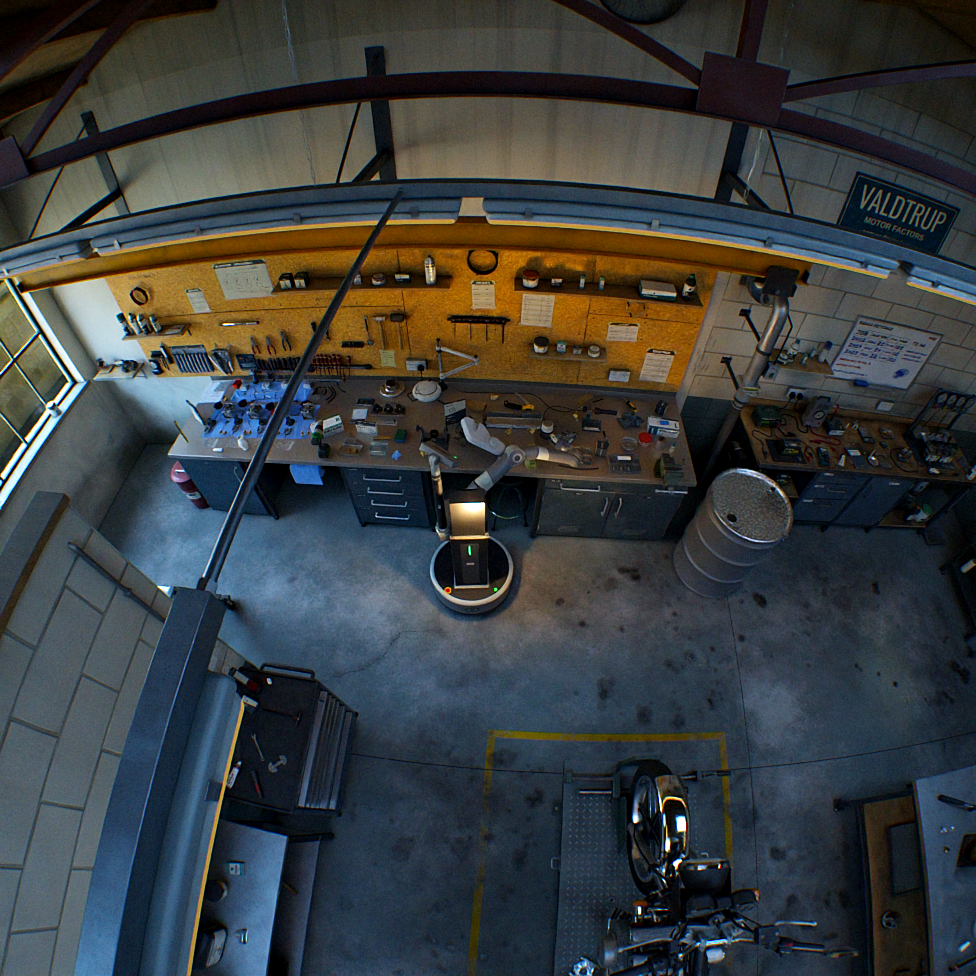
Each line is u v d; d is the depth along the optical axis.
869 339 2.947
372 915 2.293
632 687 3.180
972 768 1.832
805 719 2.924
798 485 3.569
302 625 3.494
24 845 0.895
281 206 1.434
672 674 3.220
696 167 2.289
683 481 3.145
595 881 1.971
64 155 1.041
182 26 1.736
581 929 1.823
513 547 3.897
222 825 1.896
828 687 3.048
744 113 0.910
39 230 2.671
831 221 2.359
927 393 3.229
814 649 3.244
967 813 1.683
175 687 0.472
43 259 1.514
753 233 1.335
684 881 1.278
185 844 0.410
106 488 4.119
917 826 1.763
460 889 2.406
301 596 3.641
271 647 3.379
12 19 0.778
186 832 0.417
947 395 2.937
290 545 3.923
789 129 0.927
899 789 2.492
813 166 2.127
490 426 3.444
